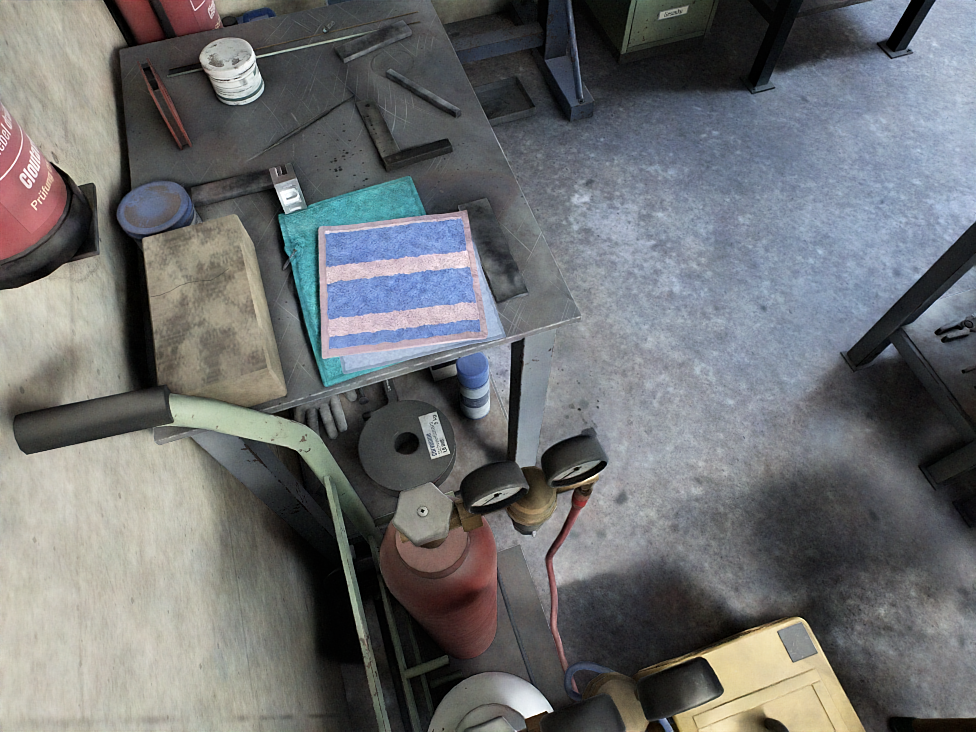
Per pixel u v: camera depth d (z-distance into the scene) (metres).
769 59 2.092
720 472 1.548
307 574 1.314
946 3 2.397
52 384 0.563
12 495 0.465
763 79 2.162
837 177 1.994
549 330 0.806
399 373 0.735
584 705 0.473
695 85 2.203
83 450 0.582
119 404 0.466
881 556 1.449
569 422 1.616
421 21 1.029
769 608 1.401
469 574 0.708
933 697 1.315
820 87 2.189
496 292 0.772
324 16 1.039
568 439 0.605
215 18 1.153
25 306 0.558
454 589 0.703
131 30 1.115
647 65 2.256
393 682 1.249
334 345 0.733
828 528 1.481
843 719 1.066
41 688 0.435
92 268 0.718
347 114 0.930
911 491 1.519
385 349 0.731
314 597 1.315
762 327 1.740
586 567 1.448
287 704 0.941
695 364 1.689
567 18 1.982
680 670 0.482
